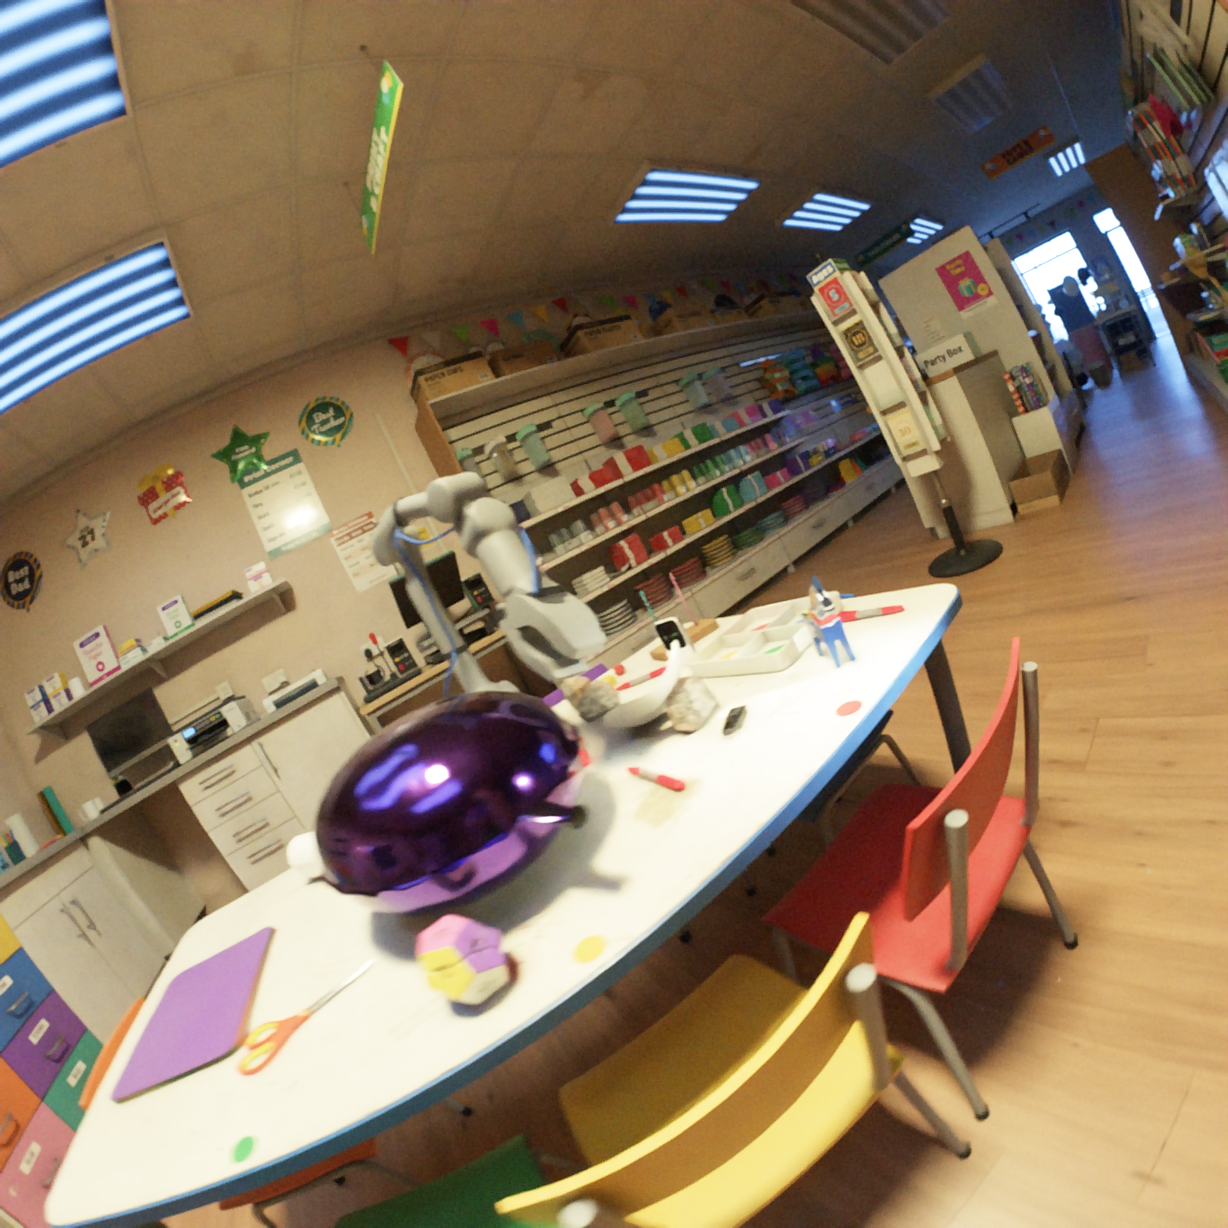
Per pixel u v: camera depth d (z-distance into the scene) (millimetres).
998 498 2212
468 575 3098
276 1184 312
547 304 3587
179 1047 324
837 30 1457
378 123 1213
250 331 2249
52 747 1822
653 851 446
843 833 676
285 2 694
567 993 312
